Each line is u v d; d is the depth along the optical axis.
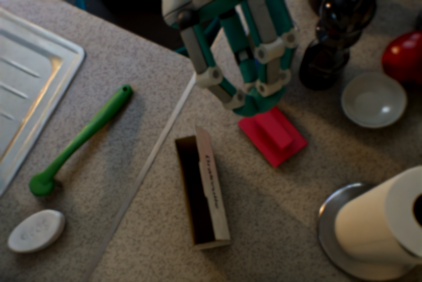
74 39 0.836
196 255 0.711
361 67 0.746
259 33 0.374
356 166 0.709
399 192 0.468
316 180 0.712
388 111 0.711
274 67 0.385
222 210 0.590
